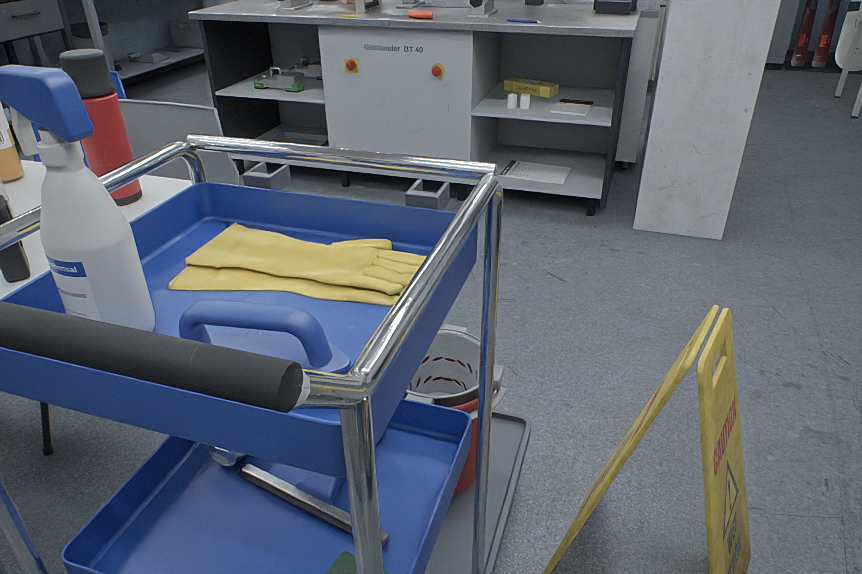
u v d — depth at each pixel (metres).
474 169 0.761
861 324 2.106
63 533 1.438
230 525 0.845
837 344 2.014
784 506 1.478
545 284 2.352
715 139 2.457
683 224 2.660
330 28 2.770
